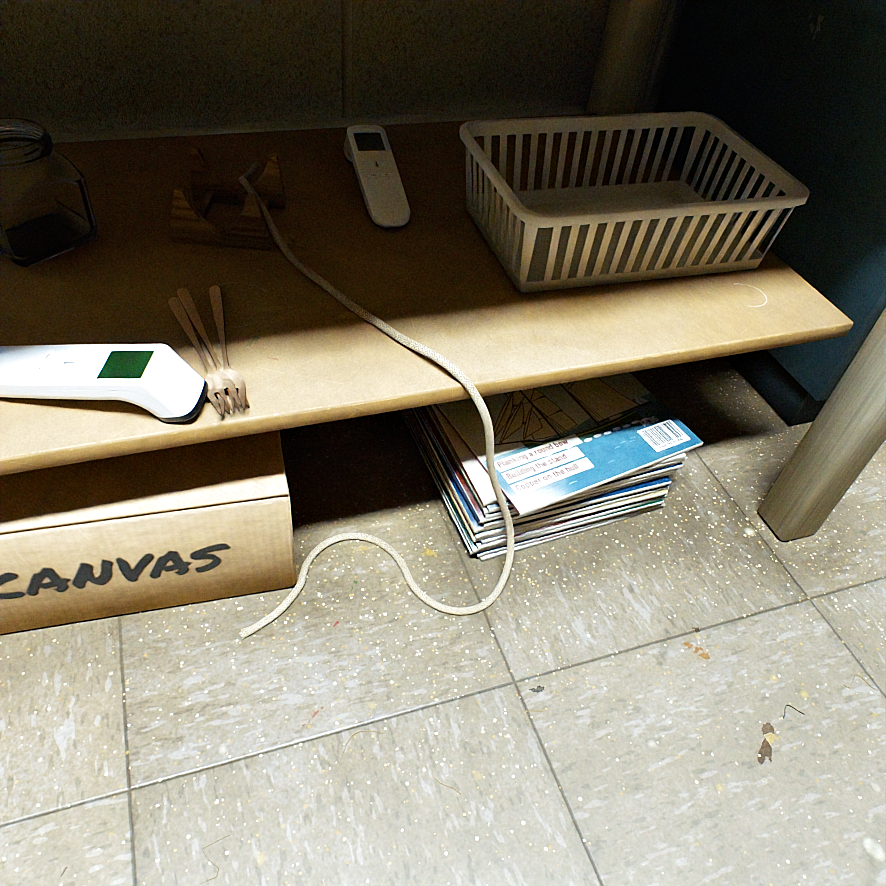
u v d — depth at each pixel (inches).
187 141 30.79
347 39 32.50
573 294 25.27
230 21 30.50
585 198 29.86
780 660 25.81
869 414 24.48
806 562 28.92
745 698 24.70
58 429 19.05
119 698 22.99
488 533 26.68
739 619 26.85
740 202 24.07
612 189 30.02
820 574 28.56
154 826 20.56
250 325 22.67
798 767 23.21
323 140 31.89
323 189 28.92
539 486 25.78
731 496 31.04
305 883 19.89
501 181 23.74
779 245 32.46
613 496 27.93
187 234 25.19
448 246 26.76
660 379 36.06
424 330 23.20
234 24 30.62
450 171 30.85
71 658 23.76
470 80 35.40
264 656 24.35
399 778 22.00
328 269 25.12
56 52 29.36
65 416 19.39
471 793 21.87
